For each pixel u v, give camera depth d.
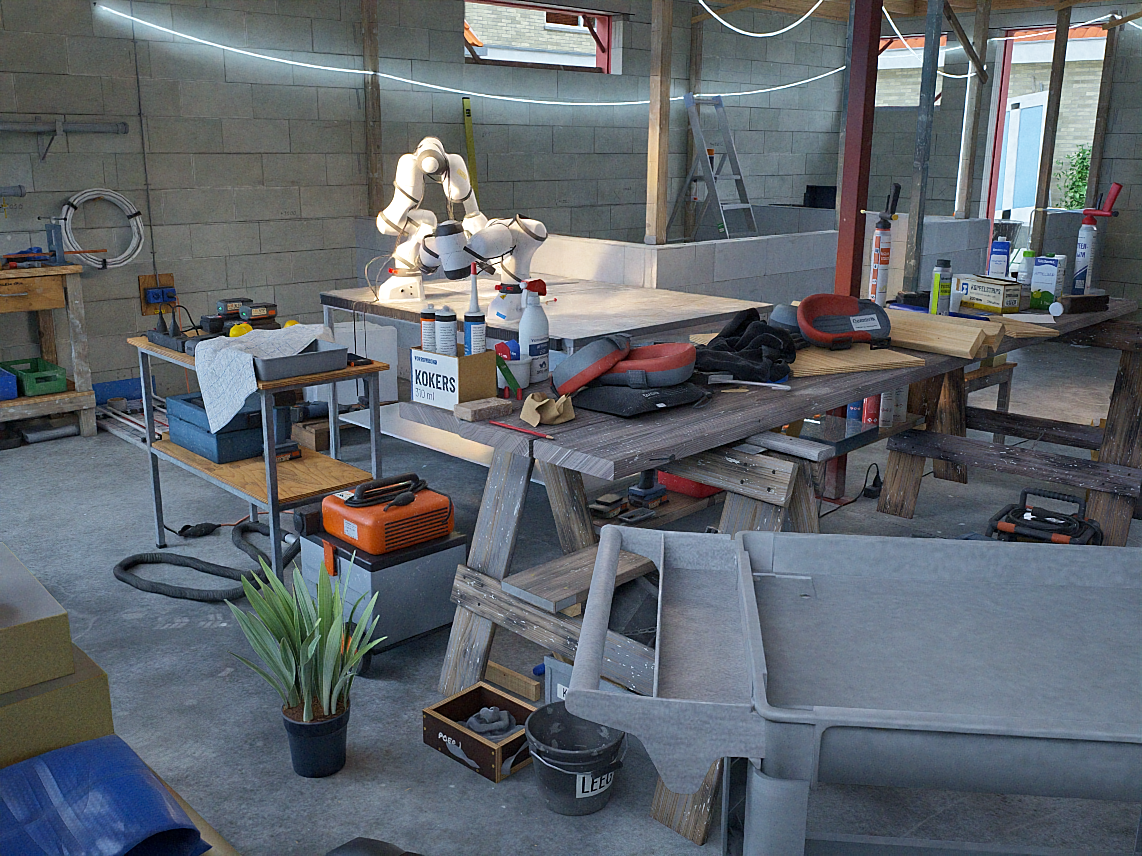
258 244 6.554
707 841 2.378
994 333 3.209
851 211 4.329
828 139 10.486
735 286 5.608
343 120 6.791
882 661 1.562
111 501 4.542
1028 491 3.775
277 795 2.527
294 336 3.607
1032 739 1.284
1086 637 1.646
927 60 6.579
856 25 4.174
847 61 6.037
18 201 5.578
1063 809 2.508
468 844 2.359
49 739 1.255
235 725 2.825
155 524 4.015
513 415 2.427
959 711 1.427
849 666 1.546
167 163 6.074
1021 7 9.135
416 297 4.659
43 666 1.263
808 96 10.127
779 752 1.308
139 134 5.937
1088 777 1.290
